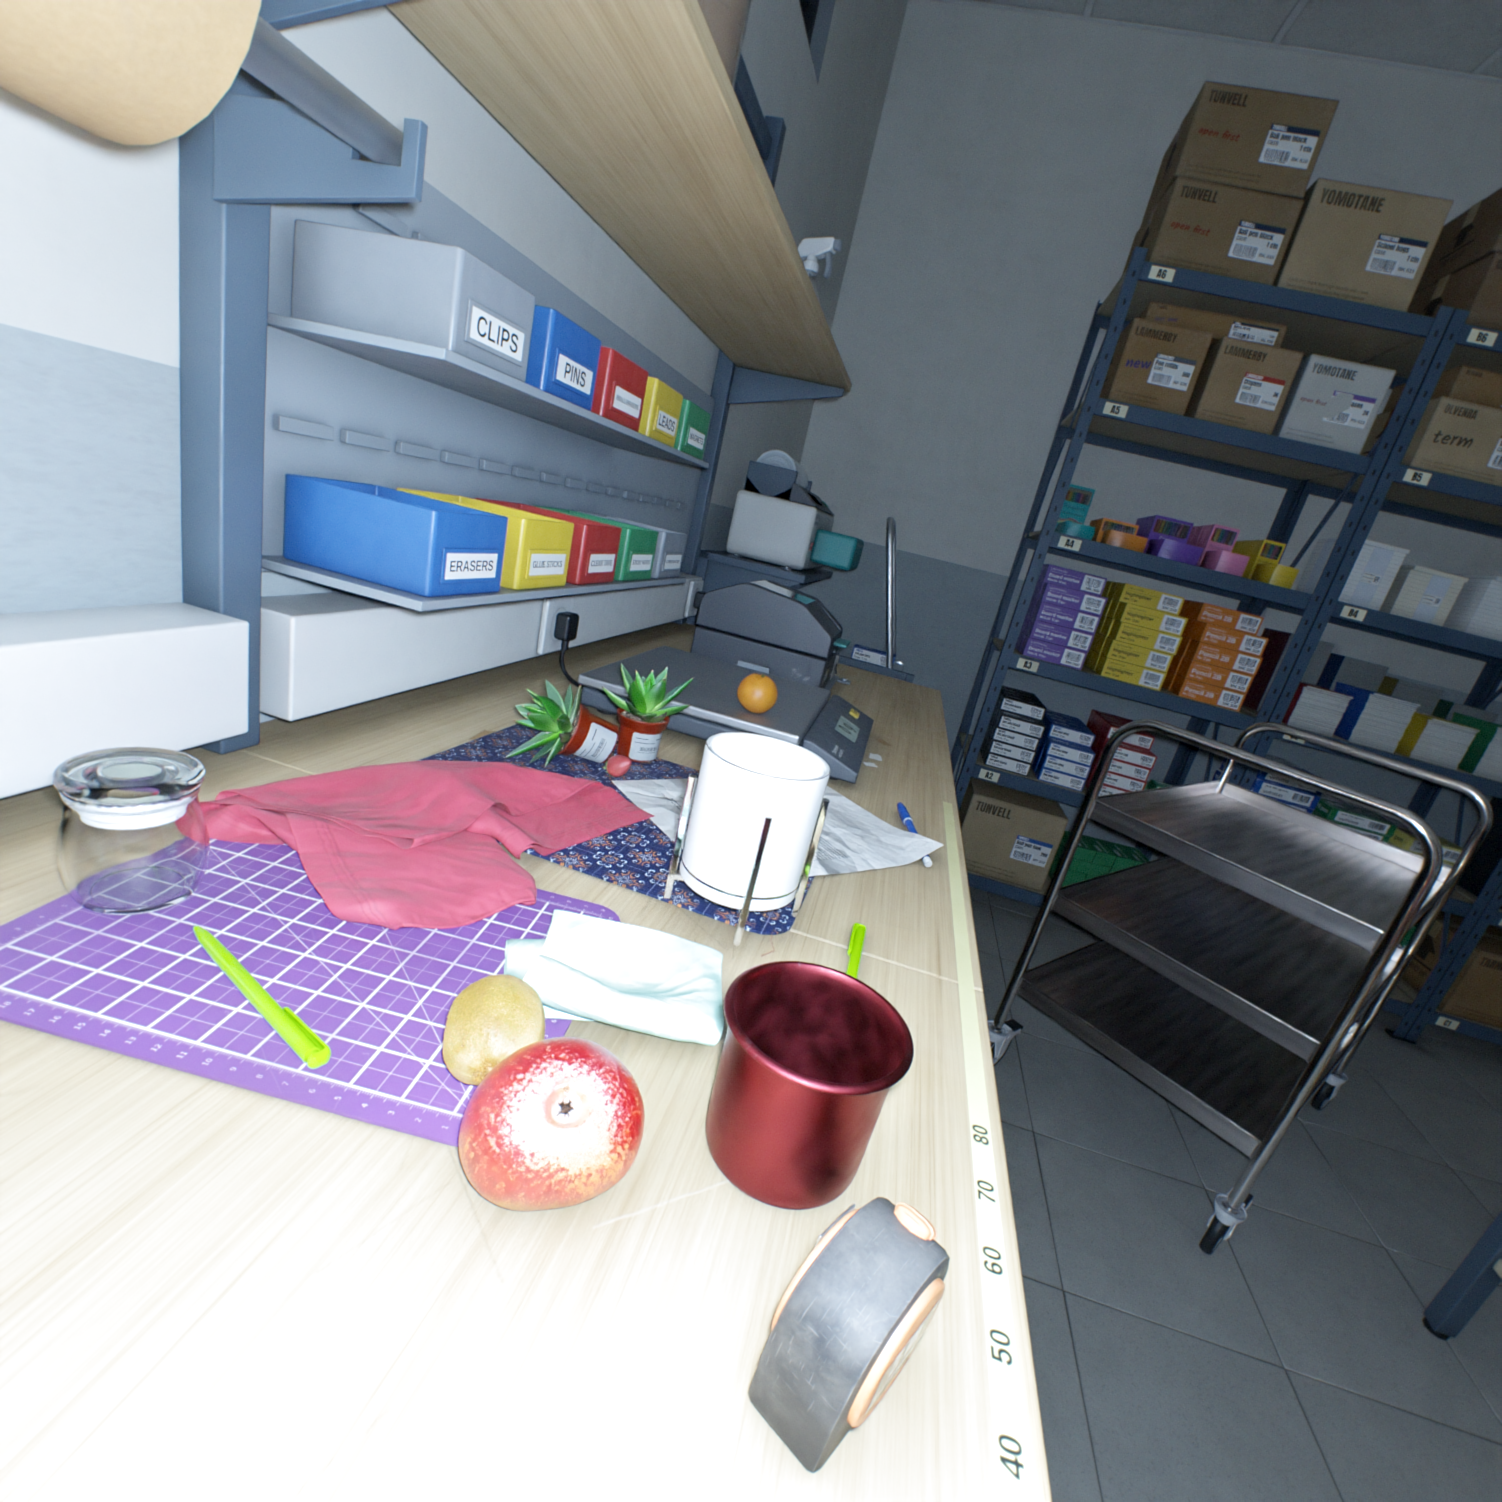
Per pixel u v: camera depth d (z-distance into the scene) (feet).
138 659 1.595
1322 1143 6.165
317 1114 1.038
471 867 1.667
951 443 9.092
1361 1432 3.864
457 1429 0.734
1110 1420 3.657
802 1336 0.758
